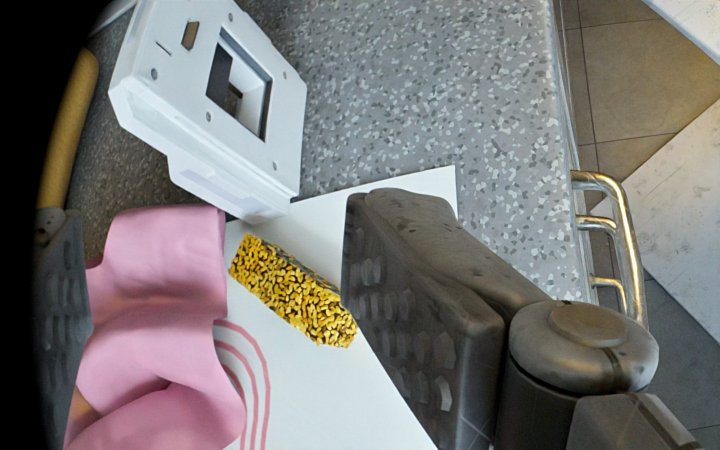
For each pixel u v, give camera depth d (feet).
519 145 0.794
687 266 3.792
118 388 0.551
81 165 0.722
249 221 0.716
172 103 0.420
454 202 0.771
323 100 0.782
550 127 0.801
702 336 3.786
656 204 3.832
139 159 0.740
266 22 0.794
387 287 0.177
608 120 3.936
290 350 0.724
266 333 0.723
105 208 0.720
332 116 0.780
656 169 3.864
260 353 0.719
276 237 0.743
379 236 0.180
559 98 0.857
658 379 3.729
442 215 0.204
